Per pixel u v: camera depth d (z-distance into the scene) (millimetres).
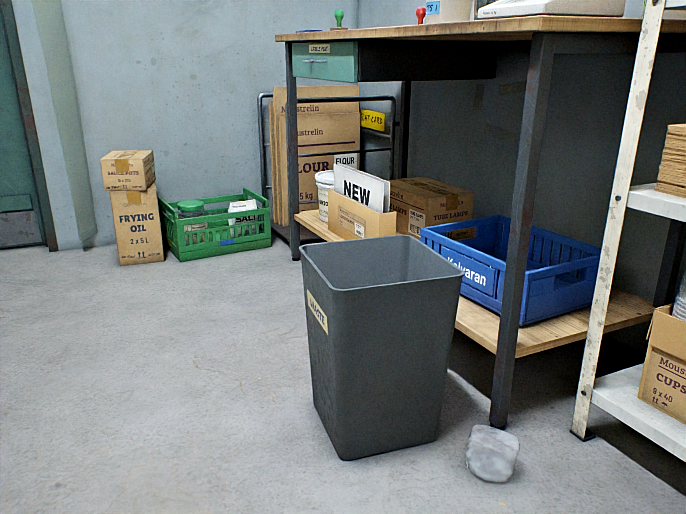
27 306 1890
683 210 972
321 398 1263
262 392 1418
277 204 2628
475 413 1341
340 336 1060
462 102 2088
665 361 1111
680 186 1017
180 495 1091
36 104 2213
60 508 1062
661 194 1036
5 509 1061
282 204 2598
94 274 2162
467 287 1455
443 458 1192
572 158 1678
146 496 1089
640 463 1186
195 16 2366
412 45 1661
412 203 1909
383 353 1103
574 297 1376
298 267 2243
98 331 1724
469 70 1776
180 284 2073
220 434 1263
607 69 1533
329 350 1121
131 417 1321
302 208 2648
